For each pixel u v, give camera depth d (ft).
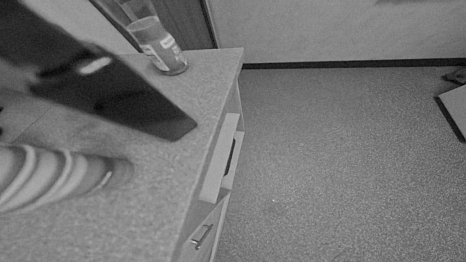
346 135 3.330
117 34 1.494
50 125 0.994
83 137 0.870
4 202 0.312
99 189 0.530
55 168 0.389
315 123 3.630
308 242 2.469
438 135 2.991
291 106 4.036
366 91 3.863
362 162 2.974
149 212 0.571
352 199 2.677
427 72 3.841
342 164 3.021
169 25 2.227
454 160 2.717
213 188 1.771
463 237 2.189
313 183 2.929
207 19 3.308
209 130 0.732
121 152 0.757
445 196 2.471
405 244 2.256
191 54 1.167
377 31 3.277
